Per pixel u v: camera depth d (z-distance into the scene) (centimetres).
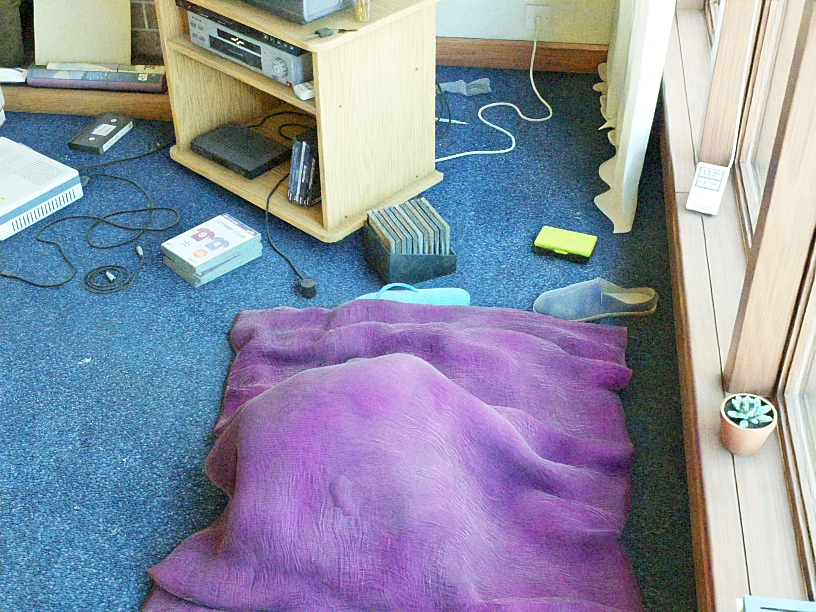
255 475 182.3
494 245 267.9
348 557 180.3
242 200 285.1
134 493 205.3
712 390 182.6
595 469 205.3
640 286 254.3
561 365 224.7
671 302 249.4
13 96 321.3
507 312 244.6
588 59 338.3
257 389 220.4
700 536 186.5
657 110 320.7
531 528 193.9
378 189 268.9
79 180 283.3
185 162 288.4
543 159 300.0
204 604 181.0
